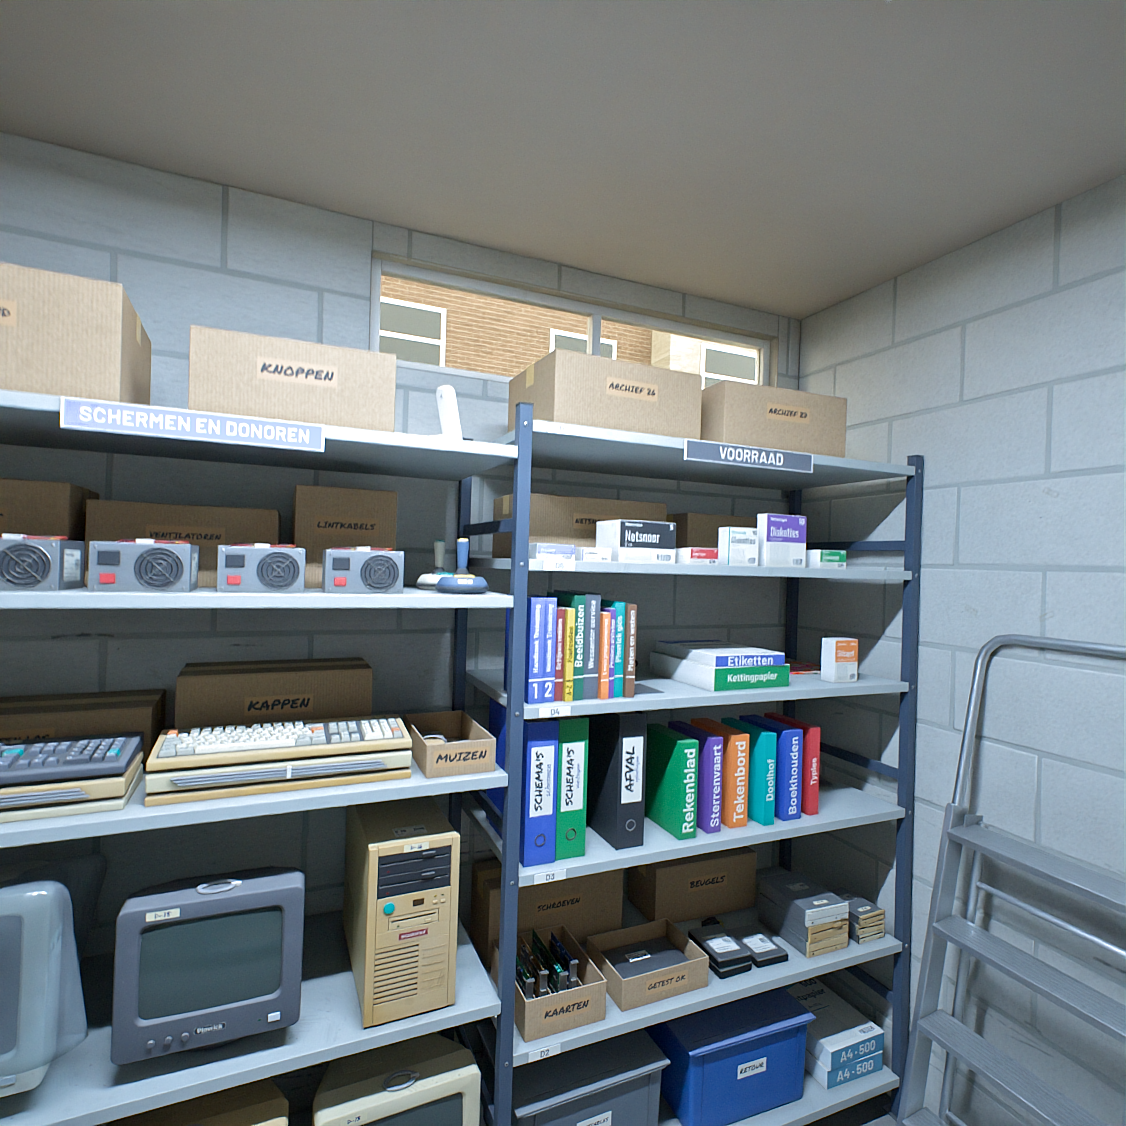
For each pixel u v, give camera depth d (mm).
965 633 1769
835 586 2180
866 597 2065
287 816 1690
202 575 1349
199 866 1612
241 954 1203
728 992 1624
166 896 1184
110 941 1542
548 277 1965
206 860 1618
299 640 1697
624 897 2064
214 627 1619
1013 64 1167
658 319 2167
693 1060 1641
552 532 1685
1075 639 1529
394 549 1526
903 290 1976
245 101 1317
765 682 1710
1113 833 1454
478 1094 1392
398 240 1785
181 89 1290
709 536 1908
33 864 1228
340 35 1143
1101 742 1477
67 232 1492
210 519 1354
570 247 1871
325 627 1722
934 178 1502
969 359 1781
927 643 1872
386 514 1518
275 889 1221
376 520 1508
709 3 1055
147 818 1121
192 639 1599
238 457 1509
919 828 1880
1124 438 1454
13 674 1461
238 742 1248
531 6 1070
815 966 1742
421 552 1822
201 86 1280
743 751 1696
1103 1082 1465
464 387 1865
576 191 1590
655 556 1580
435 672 1841
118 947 1130
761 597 2308
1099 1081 1471
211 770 1197
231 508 1368
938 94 1242
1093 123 1313
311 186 1607
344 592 1285
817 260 1908
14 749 1153
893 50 1141
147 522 1312
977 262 1770
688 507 2179
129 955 1136
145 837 1566
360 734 1351
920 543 1898
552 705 1427
